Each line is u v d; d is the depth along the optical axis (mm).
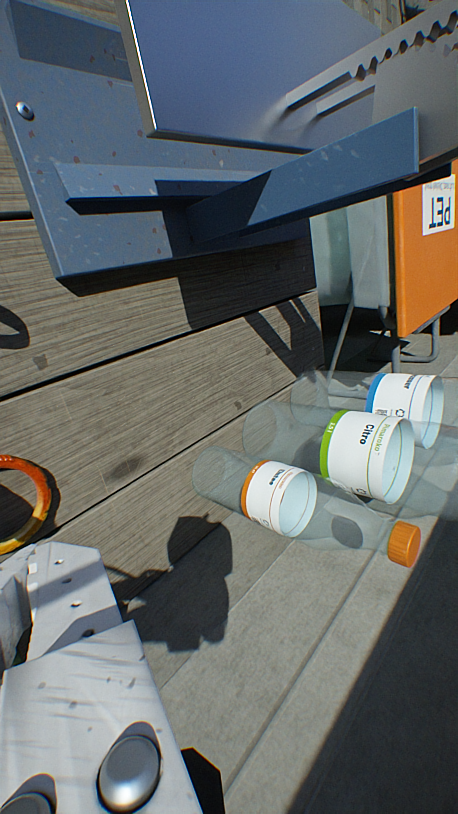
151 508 359
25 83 226
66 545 96
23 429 266
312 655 277
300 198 246
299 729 234
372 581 326
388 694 242
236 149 361
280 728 237
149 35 164
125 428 328
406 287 521
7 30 215
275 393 497
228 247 369
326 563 356
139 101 172
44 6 228
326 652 277
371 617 295
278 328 474
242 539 411
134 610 349
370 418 351
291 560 368
